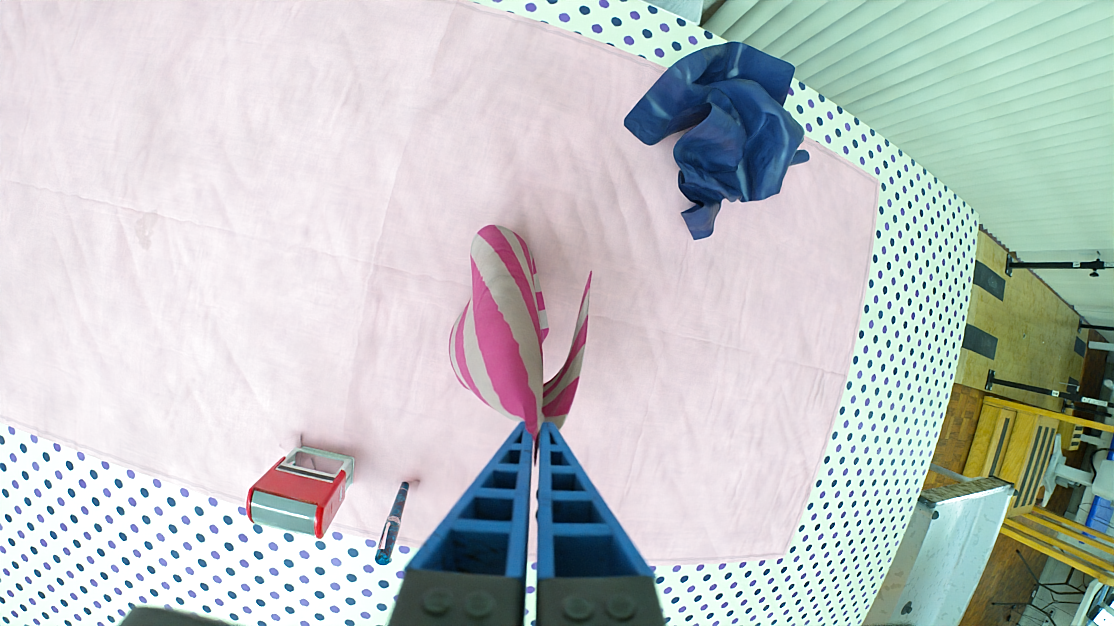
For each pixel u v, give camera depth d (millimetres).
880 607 807
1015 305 1967
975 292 1814
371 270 397
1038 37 643
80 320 319
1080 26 548
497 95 414
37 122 281
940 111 1124
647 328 473
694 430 500
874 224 550
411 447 425
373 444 415
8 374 293
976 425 1996
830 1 906
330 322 396
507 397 137
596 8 428
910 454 628
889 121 1308
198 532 371
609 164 447
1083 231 1303
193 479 366
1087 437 2421
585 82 433
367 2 369
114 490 340
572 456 98
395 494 423
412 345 417
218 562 378
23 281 293
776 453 537
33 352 302
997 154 1160
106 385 332
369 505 419
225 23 332
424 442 428
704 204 423
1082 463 2878
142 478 350
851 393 565
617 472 481
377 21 375
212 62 334
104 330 327
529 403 125
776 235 505
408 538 431
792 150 399
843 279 540
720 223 484
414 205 406
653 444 489
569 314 451
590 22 428
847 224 535
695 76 393
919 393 616
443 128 405
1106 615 1803
